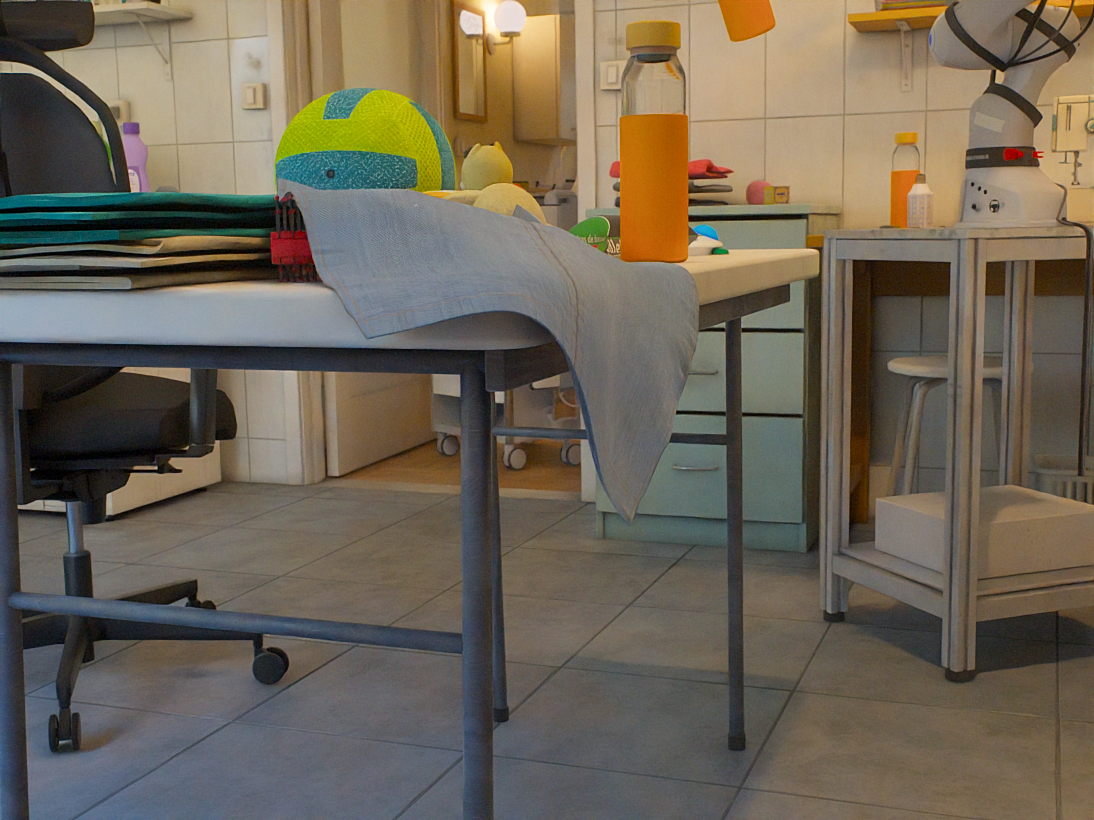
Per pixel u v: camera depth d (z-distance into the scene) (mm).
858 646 2505
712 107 3590
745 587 2923
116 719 2197
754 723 2128
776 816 1795
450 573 3086
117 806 1864
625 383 998
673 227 1351
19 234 990
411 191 1025
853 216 3501
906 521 2510
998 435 3185
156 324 951
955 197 3408
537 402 4400
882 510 2580
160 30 4147
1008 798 1840
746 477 3222
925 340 3480
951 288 2229
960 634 2280
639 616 2720
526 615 2741
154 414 2175
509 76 6811
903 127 3428
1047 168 3324
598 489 3358
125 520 3721
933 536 2437
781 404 3168
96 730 2150
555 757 2005
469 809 1013
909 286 3410
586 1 3657
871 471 3574
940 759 1975
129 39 4190
